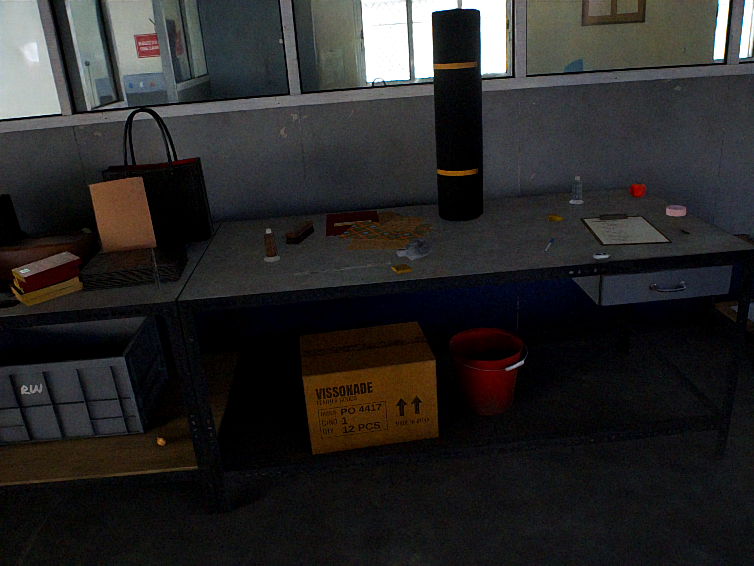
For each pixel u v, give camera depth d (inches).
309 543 79.34
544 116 112.23
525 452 93.30
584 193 106.18
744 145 116.54
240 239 95.11
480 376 99.49
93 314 74.03
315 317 123.35
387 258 82.40
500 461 91.80
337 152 112.13
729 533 75.34
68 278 78.15
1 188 110.28
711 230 83.91
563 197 104.67
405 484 88.62
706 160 117.12
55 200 111.74
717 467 86.69
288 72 106.54
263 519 83.94
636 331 112.01
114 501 89.15
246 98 108.50
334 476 91.33
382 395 94.29
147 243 88.82
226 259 86.72
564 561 73.62
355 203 115.70
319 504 85.98
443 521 81.32
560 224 90.91
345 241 90.46
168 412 95.66
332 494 87.72
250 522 83.56
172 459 84.53
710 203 120.28
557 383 110.47
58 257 79.38
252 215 115.21
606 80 110.40
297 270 80.55
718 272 77.49
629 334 116.41
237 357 111.04
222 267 83.71
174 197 92.66
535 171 115.76
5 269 83.00
